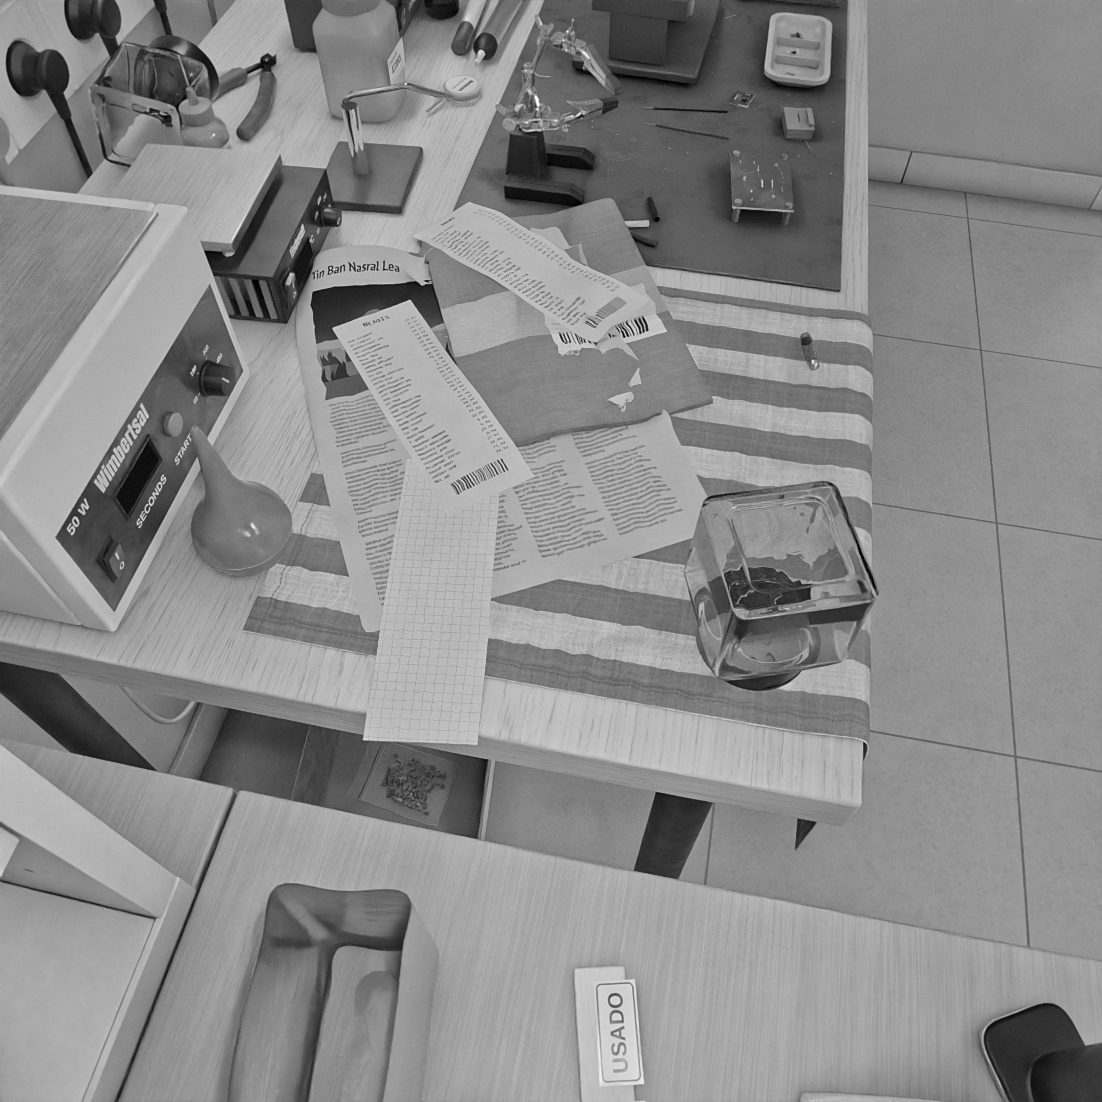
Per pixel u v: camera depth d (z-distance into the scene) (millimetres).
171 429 496
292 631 487
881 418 1573
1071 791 1204
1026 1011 378
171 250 473
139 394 467
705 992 390
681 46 797
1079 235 1856
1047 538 1433
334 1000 388
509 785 1211
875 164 1924
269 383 589
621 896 412
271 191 631
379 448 556
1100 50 1655
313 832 428
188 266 492
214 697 488
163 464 501
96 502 446
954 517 1455
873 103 1827
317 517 528
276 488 542
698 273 649
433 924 406
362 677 473
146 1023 387
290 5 784
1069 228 1869
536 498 535
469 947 400
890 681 1295
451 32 839
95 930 382
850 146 738
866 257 661
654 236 668
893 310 1725
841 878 1143
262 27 847
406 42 829
